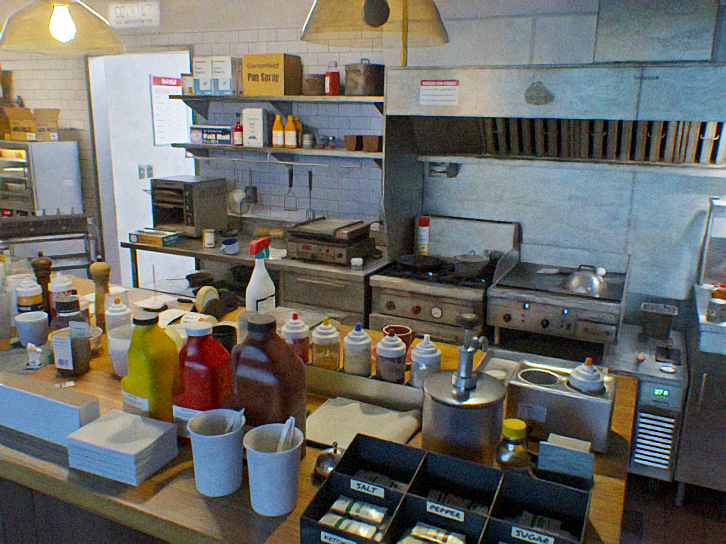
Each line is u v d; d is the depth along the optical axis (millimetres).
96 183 5069
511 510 1064
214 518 1068
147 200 5563
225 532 1034
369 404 1461
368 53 3838
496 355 1792
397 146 3411
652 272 3388
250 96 3908
